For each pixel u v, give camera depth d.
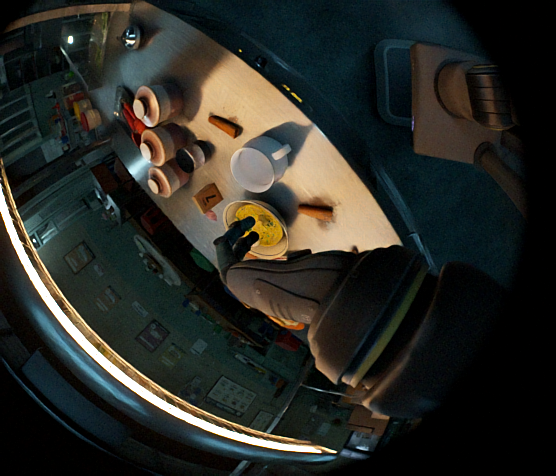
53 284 0.281
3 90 1.161
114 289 2.463
